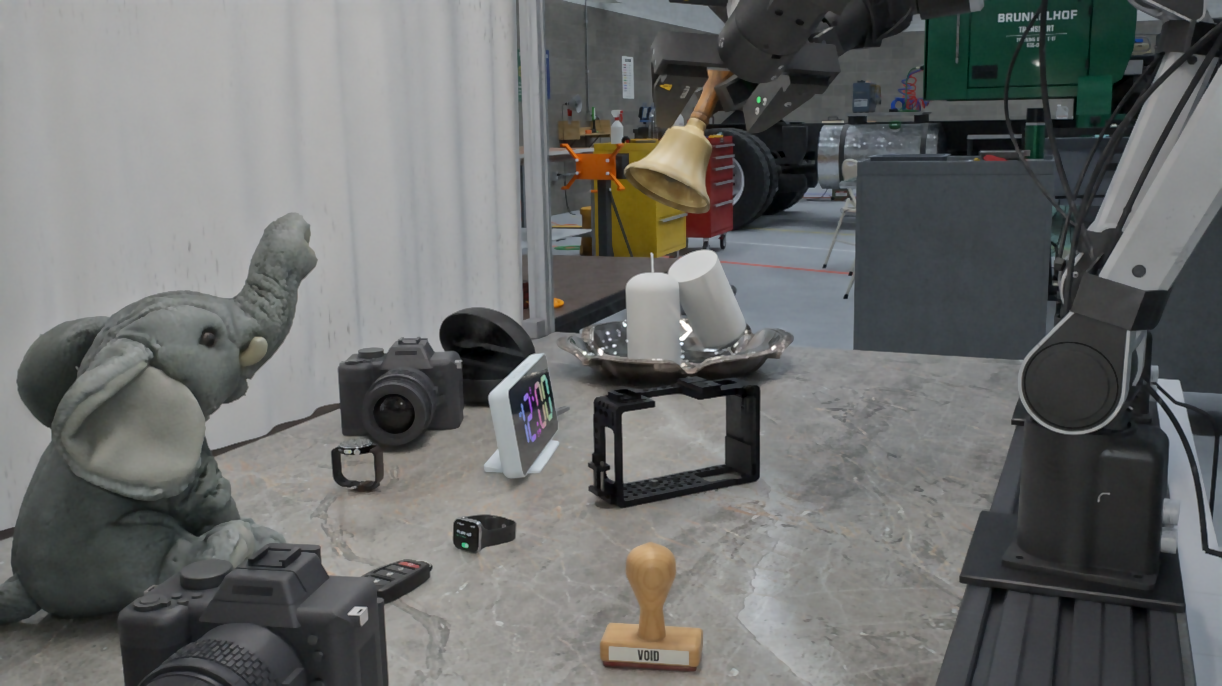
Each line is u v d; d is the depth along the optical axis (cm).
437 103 155.9
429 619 78.3
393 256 146.1
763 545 90.4
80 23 100.7
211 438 120.2
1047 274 403.2
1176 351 392.9
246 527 80.8
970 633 65.5
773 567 86.0
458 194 161.4
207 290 118.1
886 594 80.7
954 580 82.9
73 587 76.1
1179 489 102.4
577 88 1407.2
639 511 98.8
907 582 82.7
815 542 90.8
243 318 82.6
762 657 71.8
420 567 84.3
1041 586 70.4
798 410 131.2
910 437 119.4
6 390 96.5
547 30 1316.6
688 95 90.5
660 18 1684.8
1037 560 73.3
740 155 1105.5
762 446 117.3
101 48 102.7
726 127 1186.5
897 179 415.4
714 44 87.3
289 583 62.2
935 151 1052.9
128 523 76.8
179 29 112.6
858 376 147.5
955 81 1040.3
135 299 108.8
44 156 99.7
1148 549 70.4
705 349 164.0
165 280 113.9
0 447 96.8
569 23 1374.4
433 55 154.3
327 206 135.3
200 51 115.1
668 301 147.0
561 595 81.7
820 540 91.2
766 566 86.2
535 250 178.6
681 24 1779.2
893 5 108.1
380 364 124.9
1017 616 67.5
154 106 111.1
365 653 63.7
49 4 98.5
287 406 130.9
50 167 100.3
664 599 70.4
